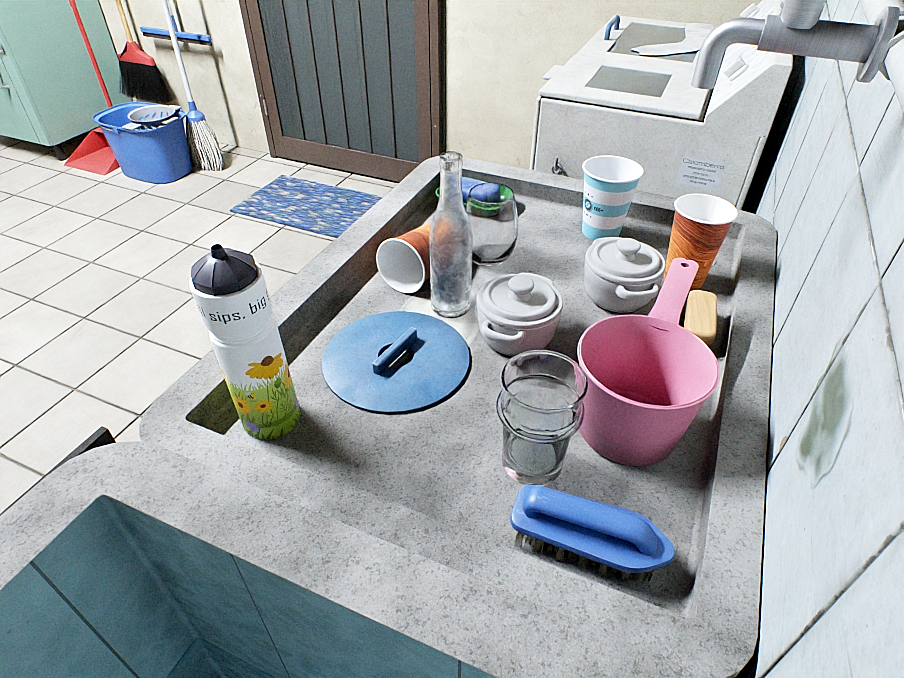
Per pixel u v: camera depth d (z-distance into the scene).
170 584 0.610
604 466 0.604
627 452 0.586
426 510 0.563
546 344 0.717
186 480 0.523
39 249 2.269
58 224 2.411
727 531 0.512
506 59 2.203
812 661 0.344
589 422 0.597
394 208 0.939
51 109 2.724
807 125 0.912
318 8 2.509
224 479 0.525
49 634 0.502
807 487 0.440
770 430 0.599
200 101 2.924
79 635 0.533
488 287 0.721
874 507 0.324
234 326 0.519
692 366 0.608
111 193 2.616
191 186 2.671
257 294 0.518
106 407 1.658
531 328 0.680
